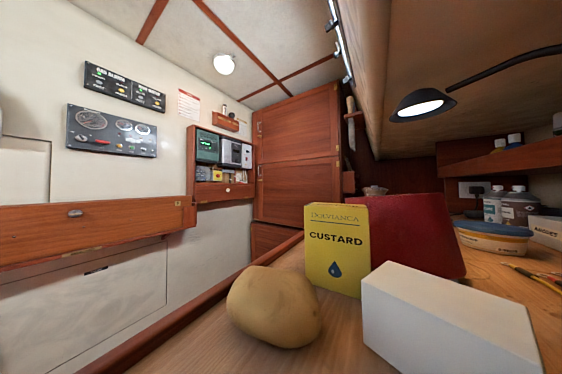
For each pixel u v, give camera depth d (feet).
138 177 2.573
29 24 1.800
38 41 1.845
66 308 1.943
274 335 0.374
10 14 1.707
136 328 2.487
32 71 1.805
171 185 2.980
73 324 1.983
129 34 2.482
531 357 0.229
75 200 2.030
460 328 0.278
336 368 0.359
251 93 4.088
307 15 2.225
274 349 0.402
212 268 3.643
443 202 0.690
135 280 2.497
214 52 2.831
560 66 0.856
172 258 2.951
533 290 0.613
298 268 0.789
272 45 2.699
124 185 2.427
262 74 3.405
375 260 0.736
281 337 0.372
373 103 1.182
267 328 0.380
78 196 2.051
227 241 4.028
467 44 0.716
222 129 4.018
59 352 1.890
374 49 0.707
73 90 2.047
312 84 3.760
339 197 3.243
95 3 2.057
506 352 0.240
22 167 1.734
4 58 1.671
